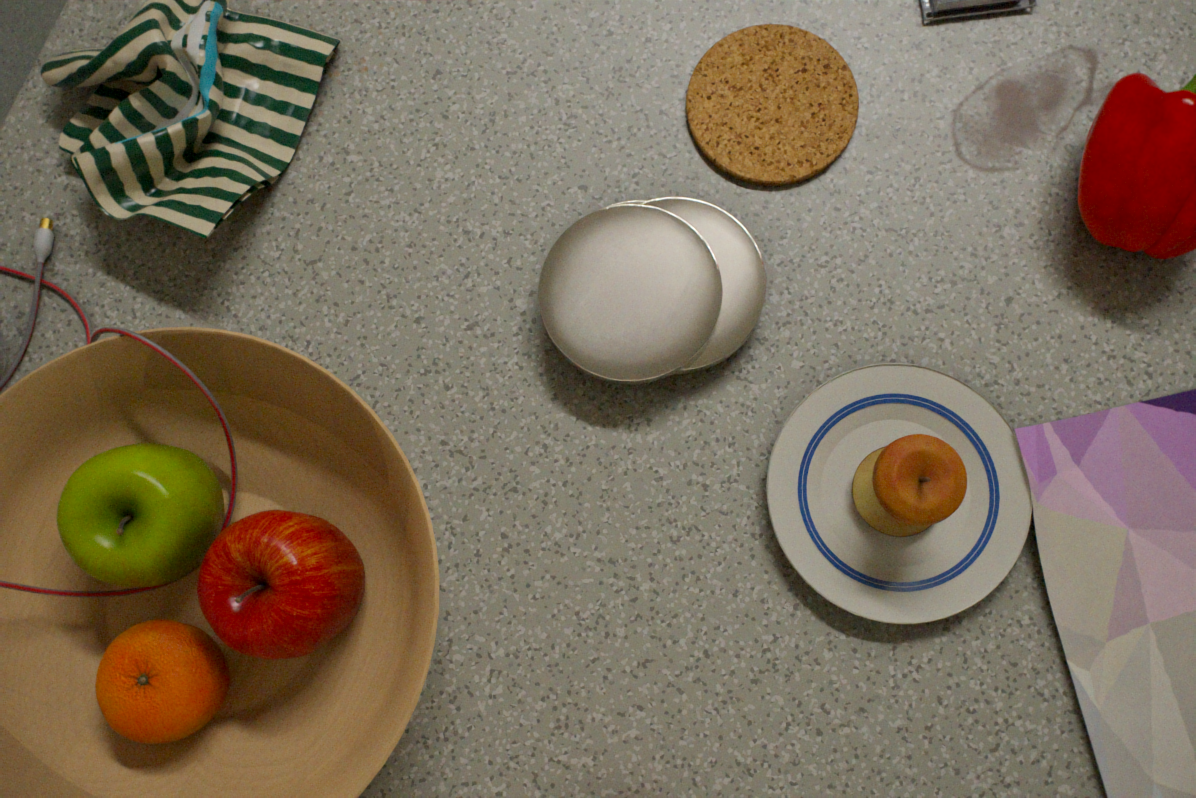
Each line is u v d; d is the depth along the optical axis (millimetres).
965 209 610
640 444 595
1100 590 568
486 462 597
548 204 623
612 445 595
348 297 618
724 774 561
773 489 574
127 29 592
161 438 586
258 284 622
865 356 598
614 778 563
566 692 573
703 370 601
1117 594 568
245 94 641
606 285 581
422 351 610
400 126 636
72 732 559
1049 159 613
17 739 547
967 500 576
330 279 621
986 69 625
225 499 593
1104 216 561
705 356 582
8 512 568
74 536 523
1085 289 599
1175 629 563
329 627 531
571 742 568
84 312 621
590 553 585
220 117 639
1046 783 553
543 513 590
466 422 602
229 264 625
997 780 554
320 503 582
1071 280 600
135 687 533
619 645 576
